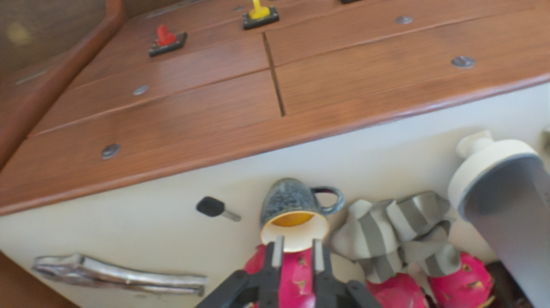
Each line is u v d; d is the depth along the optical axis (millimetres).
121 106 422
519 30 329
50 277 360
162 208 313
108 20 843
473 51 316
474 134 279
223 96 369
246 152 251
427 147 292
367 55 361
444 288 405
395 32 393
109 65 590
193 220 331
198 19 682
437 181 329
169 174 258
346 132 247
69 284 371
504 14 369
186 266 393
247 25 530
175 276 397
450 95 238
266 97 343
